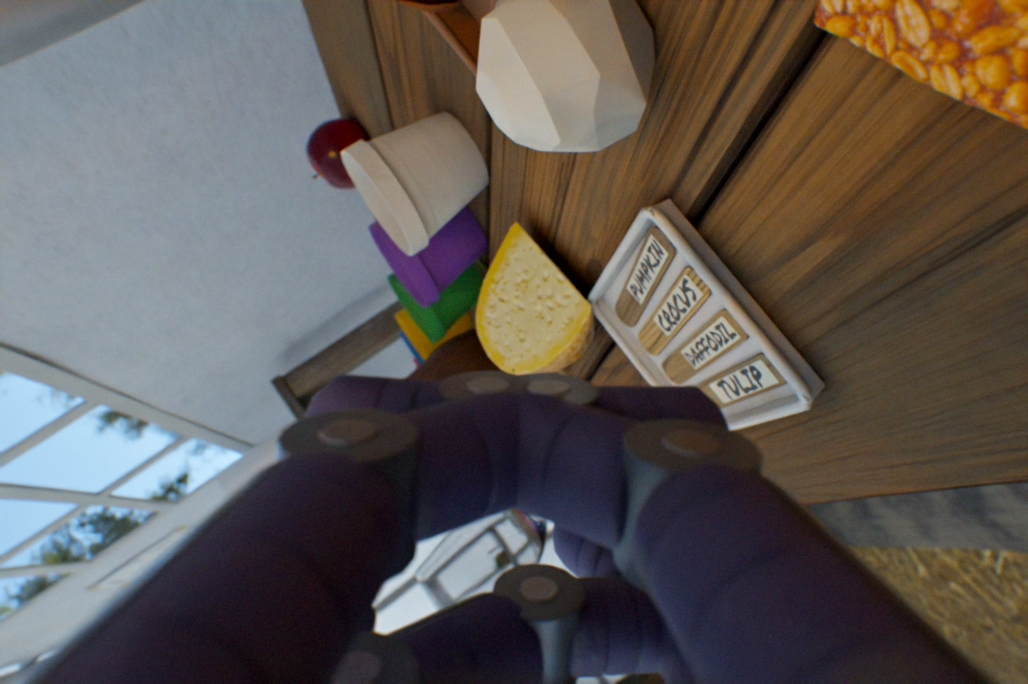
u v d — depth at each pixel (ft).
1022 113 0.498
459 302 2.432
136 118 2.463
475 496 0.369
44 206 2.519
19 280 2.733
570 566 0.572
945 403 0.818
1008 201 0.598
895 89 0.623
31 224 2.547
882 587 0.247
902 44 0.539
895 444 0.954
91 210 2.671
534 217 1.617
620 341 1.505
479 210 1.976
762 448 1.331
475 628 0.431
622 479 0.351
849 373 0.945
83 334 3.296
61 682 0.192
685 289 1.144
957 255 0.676
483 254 2.243
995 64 0.493
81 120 2.328
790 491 1.342
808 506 8.039
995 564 5.713
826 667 0.209
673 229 1.029
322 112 3.068
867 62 0.631
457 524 0.374
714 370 1.262
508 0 0.838
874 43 0.559
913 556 6.733
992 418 0.768
